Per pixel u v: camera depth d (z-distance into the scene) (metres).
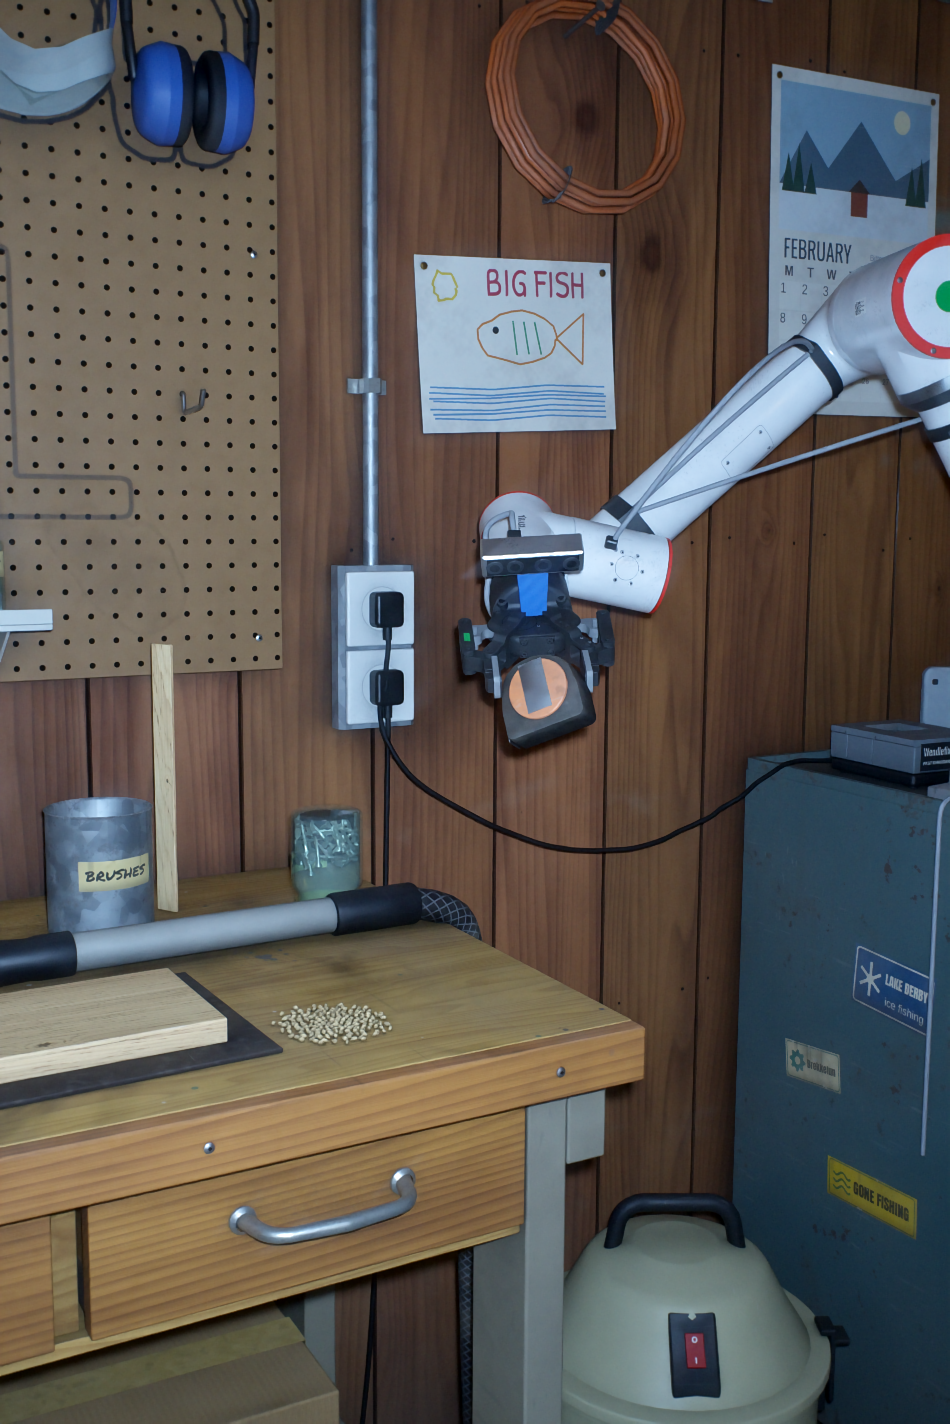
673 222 1.787
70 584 1.450
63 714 1.488
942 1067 1.646
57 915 1.337
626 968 1.890
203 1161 0.948
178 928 1.269
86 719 1.502
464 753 1.730
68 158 1.400
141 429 1.467
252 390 1.519
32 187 1.387
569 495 1.760
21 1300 0.948
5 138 1.370
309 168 1.549
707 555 1.881
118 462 1.459
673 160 1.679
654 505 1.505
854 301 1.440
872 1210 1.758
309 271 1.563
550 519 1.408
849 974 1.770
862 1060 1.759
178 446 1.487
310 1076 1.015
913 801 1.660
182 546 1.502
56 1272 0.980
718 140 1.806
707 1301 1.537
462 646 1.247
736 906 1.970
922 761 1.738
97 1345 0.991
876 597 2.030
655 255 1.780
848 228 1.924
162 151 1.444
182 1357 1.433
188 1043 1.054
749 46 1.811
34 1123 0.934
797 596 1.958
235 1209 1.017
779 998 1.887
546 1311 1.167
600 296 1.746
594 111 1.713
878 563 2.024
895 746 1.759
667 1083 1.948
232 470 1.519
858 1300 1.790
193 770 1.566
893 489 2.021
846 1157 1.794
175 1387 1.384
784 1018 1.881
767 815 1.886
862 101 1.910
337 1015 1.132
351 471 1.615
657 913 1.905
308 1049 1.067
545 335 1.715
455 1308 1.820
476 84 1.633
